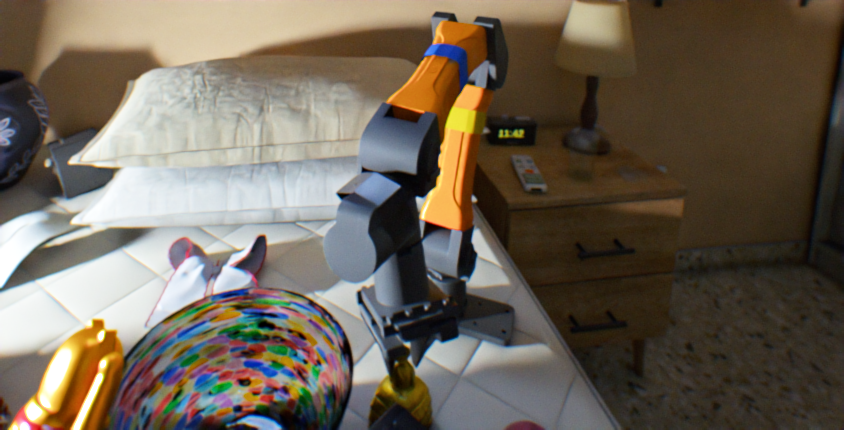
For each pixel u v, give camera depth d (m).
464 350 0.703
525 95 1.546
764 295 1.662
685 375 1.359
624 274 1.230
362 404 0.622
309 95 0.948
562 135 1.501
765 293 1.671
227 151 0.865
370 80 1.017
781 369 1.397
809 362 1.425
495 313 0.755
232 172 0.939
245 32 1.365
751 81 1.689
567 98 1.574
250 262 0.838
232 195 0.916
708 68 1.650
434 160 0.550
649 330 1.271
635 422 1.229
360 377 0.658
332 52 1.417
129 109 0.908
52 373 0.448
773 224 1.804
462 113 0.736
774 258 1.813
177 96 0.928
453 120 0.740
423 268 0.547
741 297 1.647
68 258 0.862
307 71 1.049
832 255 1.756
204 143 0.855
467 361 0.686
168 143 0.841
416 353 0.583
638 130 1.640
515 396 0.639
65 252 0.876
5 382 0.644
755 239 1.800
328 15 1.398
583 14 1.335
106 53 1.310
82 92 1.314
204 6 1.335
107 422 0.465
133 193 0.900
